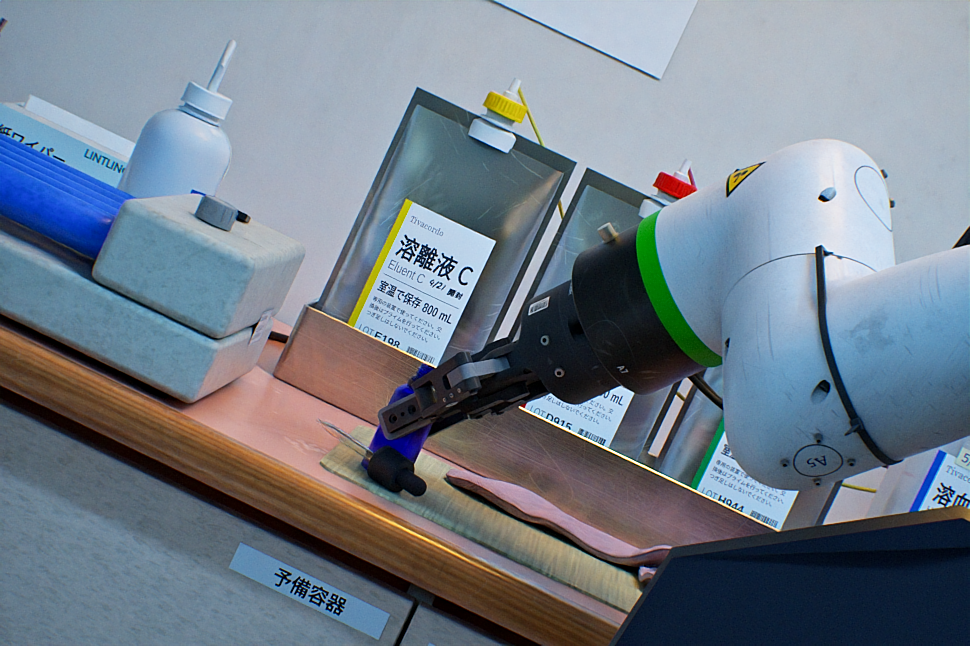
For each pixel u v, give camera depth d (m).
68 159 1.976
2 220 1.621
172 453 1.520
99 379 1.527
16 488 1.554
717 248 1.467
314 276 2.155
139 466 1.560
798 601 1.027
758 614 1.027
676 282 1.481
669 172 2.127
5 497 1.555
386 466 1.592
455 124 1.863
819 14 2.108
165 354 1.541
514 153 1.861
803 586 1.032
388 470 1.590
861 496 2.136
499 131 1.853
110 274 1.539
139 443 1.522
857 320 1.347
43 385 1.523
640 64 2.119
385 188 1.866
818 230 1.422
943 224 2.114
